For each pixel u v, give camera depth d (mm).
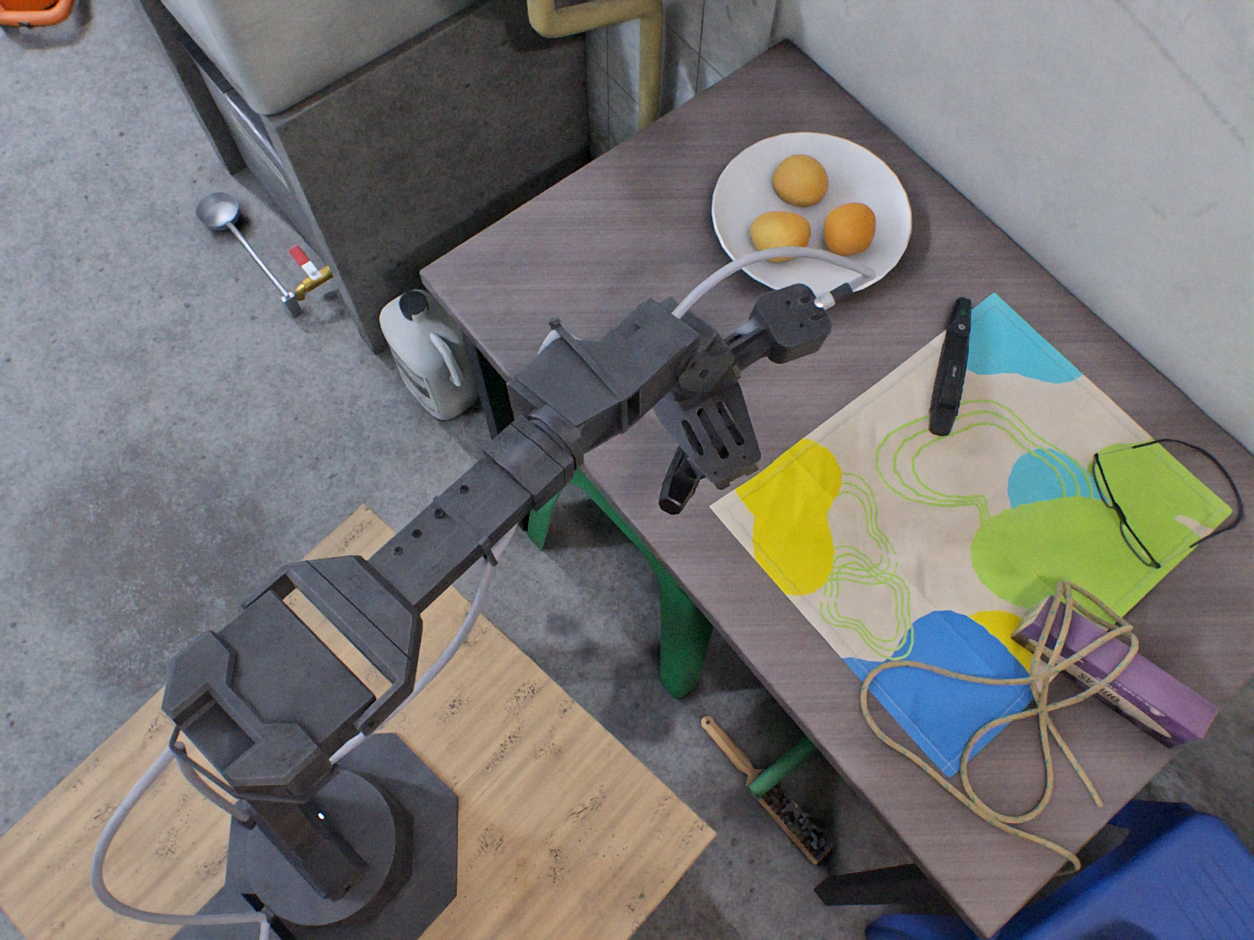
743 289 1087
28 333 1909
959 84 1046
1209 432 1028
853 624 949
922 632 947
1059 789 896
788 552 975
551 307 1076
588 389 655
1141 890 1132
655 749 1633
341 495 1792
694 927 1534
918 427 1026
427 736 984
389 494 1794
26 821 951
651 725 1647
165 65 2157
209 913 873
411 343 1659
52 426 1838
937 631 947
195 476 1803
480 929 920
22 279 1954
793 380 1046
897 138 1165
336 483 1801
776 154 1141
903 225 1099
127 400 1858
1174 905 1127
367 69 1383
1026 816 882
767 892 1554
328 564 604
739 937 1530
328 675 575
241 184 2042
